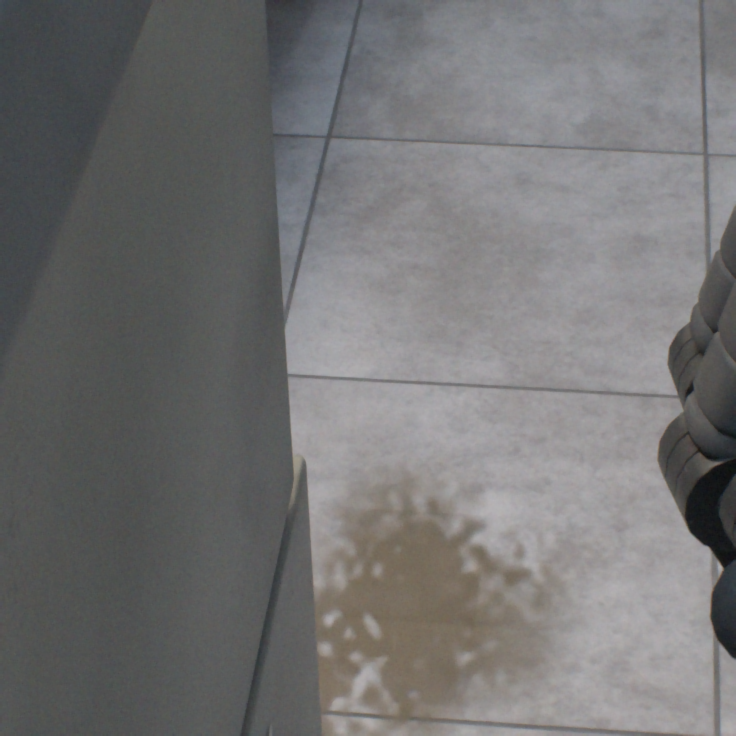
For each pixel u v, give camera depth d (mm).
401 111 1861
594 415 1529
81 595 196
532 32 1967
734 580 253
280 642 335
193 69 236
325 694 1320
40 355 176
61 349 184
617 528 1435
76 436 191
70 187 140
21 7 126
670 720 1298
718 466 288
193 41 235
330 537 1434
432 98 1877
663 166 1784
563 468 1485
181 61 229
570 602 1380
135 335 214
